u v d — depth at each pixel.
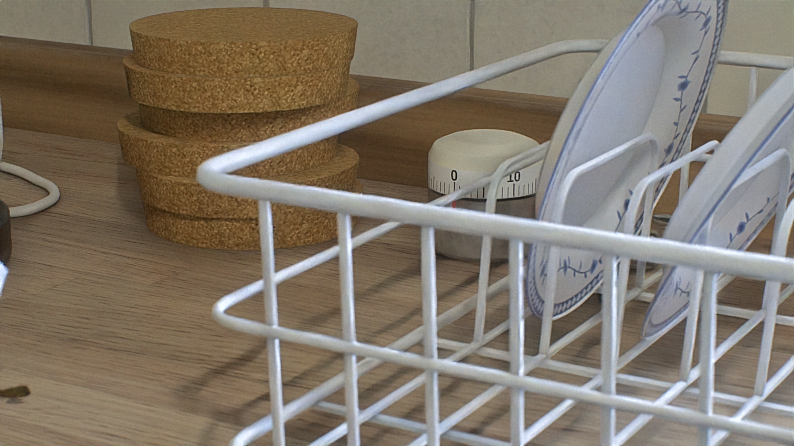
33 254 0.886
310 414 0.670
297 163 0.904
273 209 0.885
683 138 0.756
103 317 0.786
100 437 0.647
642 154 0.739
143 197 0.918
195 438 0.646
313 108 0.897
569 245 0.478
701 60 0.729
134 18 1.151
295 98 0.879
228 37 0.874
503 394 0.692
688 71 0.725
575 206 0.699
